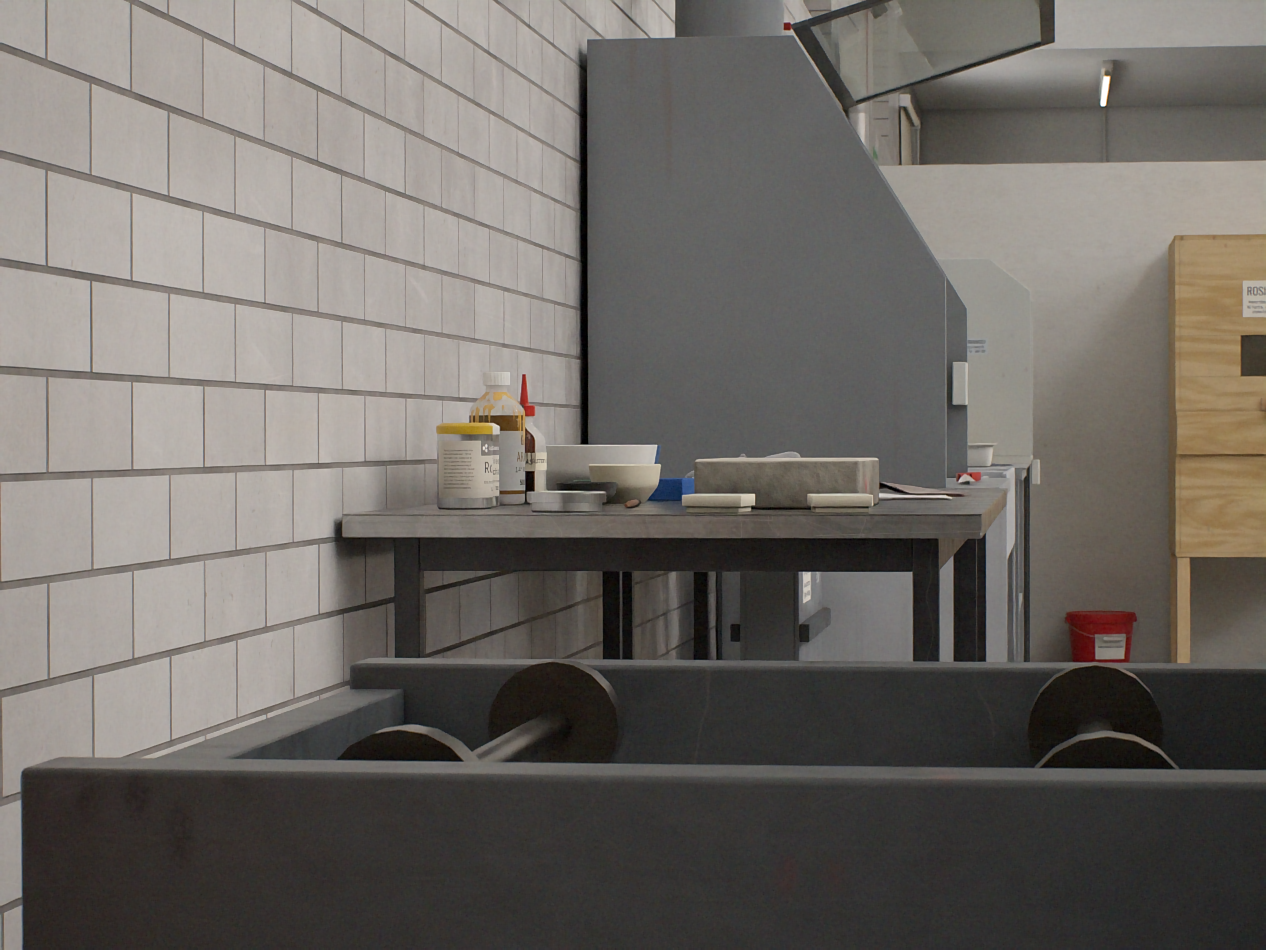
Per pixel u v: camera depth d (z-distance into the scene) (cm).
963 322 654.1
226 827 145.6
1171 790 139.6
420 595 357.4
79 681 261.0
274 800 145.3
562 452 437.6
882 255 527.8
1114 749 151.7
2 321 242.0
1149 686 208.4
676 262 532.6
